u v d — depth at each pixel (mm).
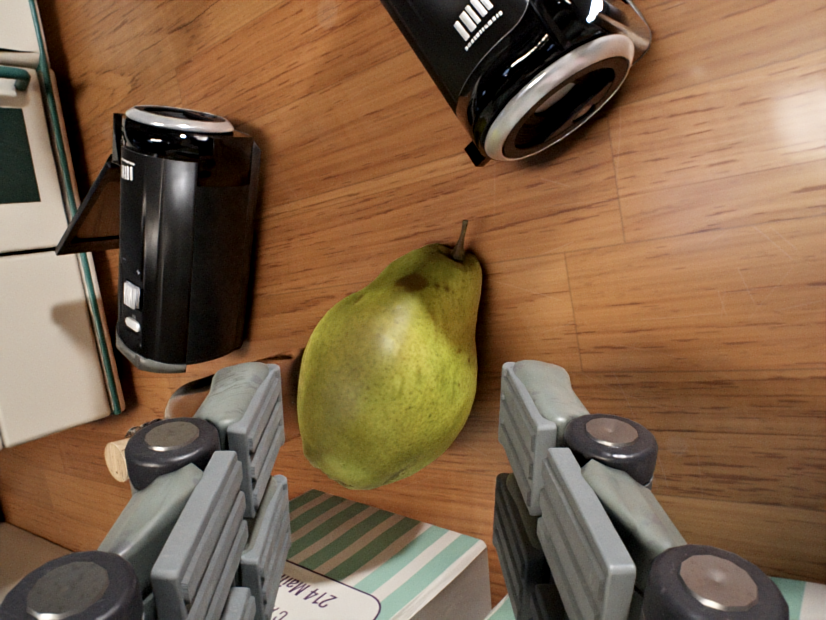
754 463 182
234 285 298
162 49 326
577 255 204
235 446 107
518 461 120
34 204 367
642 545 81
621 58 153
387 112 242
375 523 272
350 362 185
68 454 507
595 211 198
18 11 368
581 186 199
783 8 157
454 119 224
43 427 362
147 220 264
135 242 269
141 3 331
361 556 247
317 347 194
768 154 165
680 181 181
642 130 185
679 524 199
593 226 199
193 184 261
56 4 388
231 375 123
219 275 287
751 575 71
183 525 82
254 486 112
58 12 389
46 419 363
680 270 185
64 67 396
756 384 178
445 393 193
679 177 181
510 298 223
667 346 192
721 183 174
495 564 250
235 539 99
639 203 189
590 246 201
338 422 185
